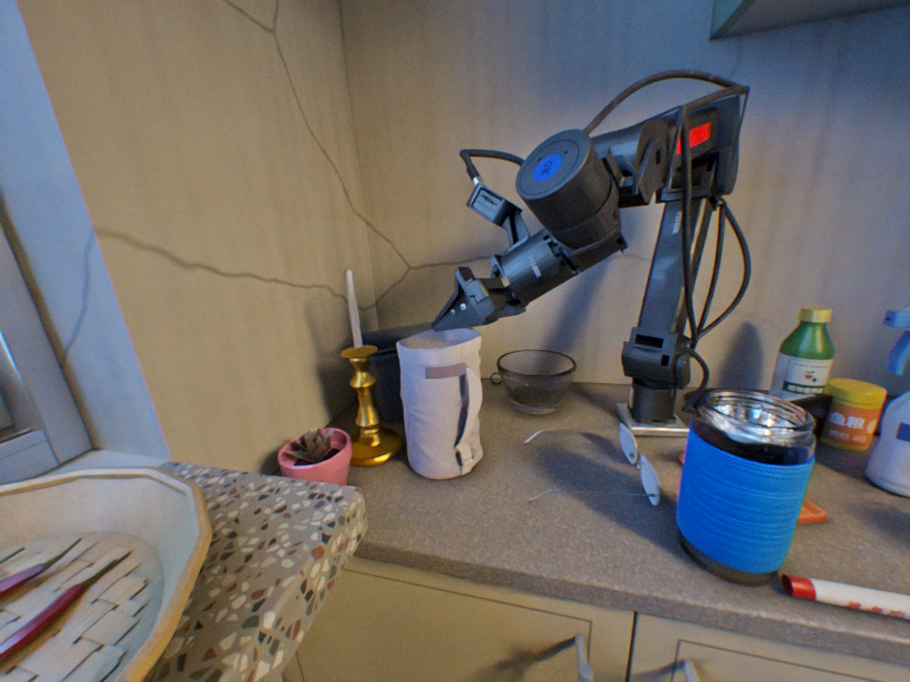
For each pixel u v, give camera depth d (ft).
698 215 1.467
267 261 1.508
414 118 2.086
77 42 0.880
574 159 0.784
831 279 1.807
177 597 0.526
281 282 1.592
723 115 1.346
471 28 1.882
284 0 1.586
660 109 1.780
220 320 1.288
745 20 1.509
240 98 1.360
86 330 1.041
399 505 1.297
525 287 1.064
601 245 0.951
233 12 1.324
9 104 0.865
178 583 0.547
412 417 1.387
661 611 0.934
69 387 1.141
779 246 1.822
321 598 0.760
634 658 1.054
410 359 1.292
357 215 2.251
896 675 0.861
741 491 0.856
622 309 2.107
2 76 0.845
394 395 1.883
